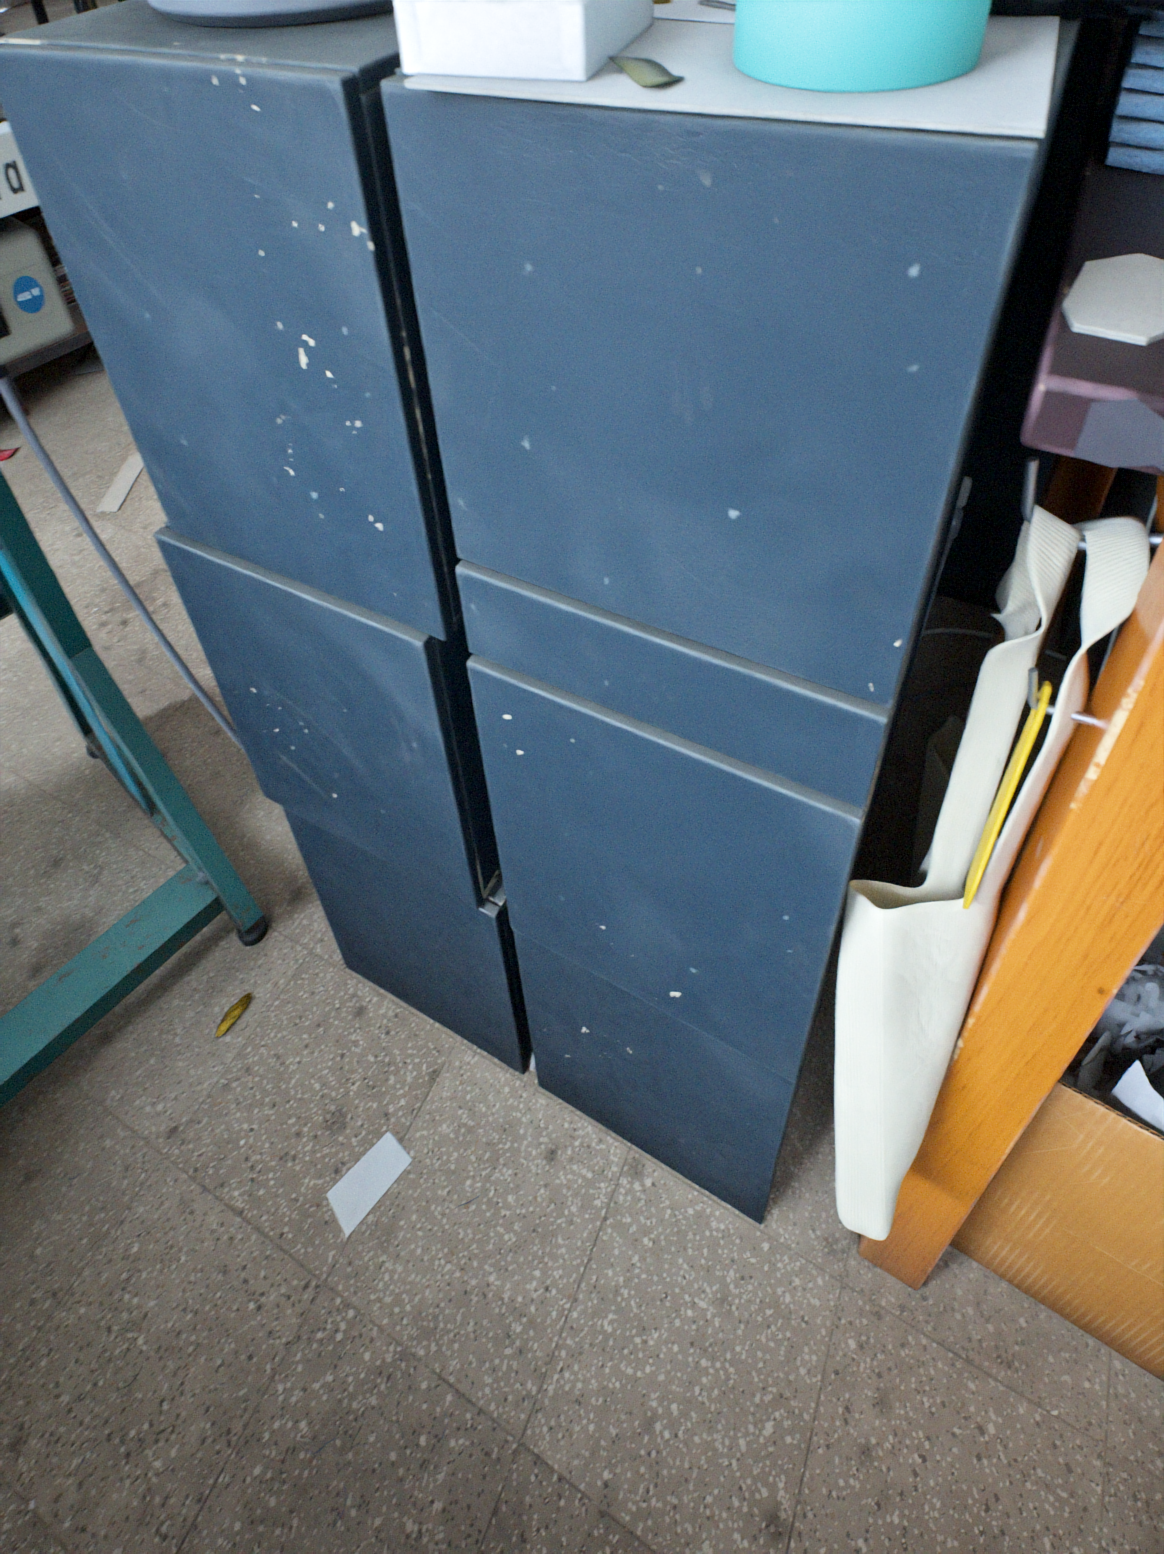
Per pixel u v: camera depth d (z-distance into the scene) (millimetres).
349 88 376
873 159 289
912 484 345
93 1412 777
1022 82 302
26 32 482
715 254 333
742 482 384
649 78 328
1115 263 350
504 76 341
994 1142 606
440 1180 889
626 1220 856
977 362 308
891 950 517
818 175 300
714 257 334
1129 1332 740
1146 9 356
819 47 299
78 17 504
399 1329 806
